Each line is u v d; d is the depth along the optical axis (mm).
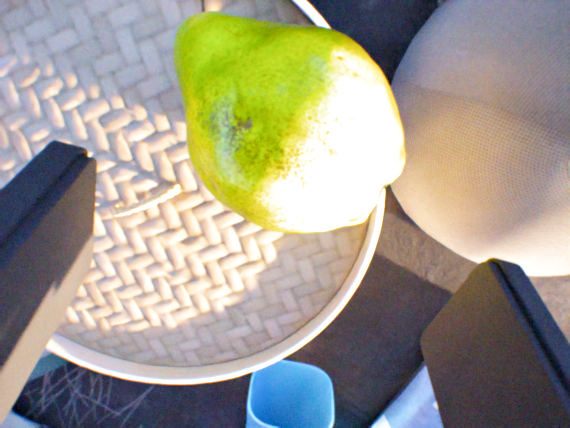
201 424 380
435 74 208
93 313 218
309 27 128
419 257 307
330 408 315
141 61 168
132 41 166
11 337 60
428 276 312
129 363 232
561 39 172
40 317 69
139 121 175
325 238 197
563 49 171
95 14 164
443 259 307
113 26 165
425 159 213
